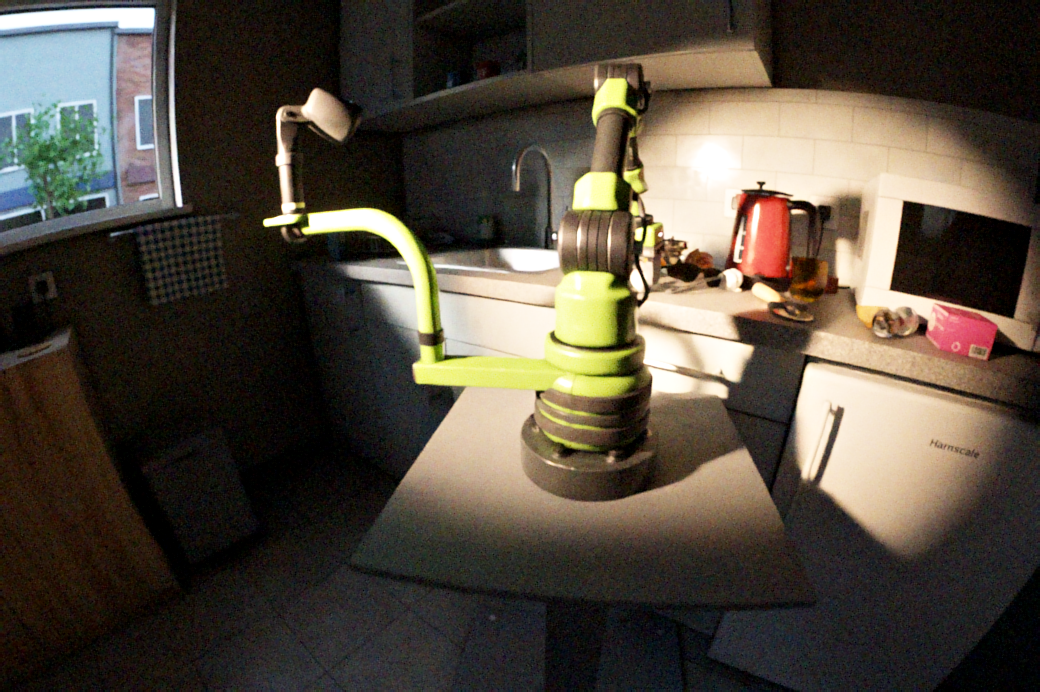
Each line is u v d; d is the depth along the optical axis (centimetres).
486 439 60.3
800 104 90.4
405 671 92.5
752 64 78.3
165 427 115.9
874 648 63.4
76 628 70.4
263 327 151.3
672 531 42.3
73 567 71.8
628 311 44.1
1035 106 52.4
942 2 56.7
